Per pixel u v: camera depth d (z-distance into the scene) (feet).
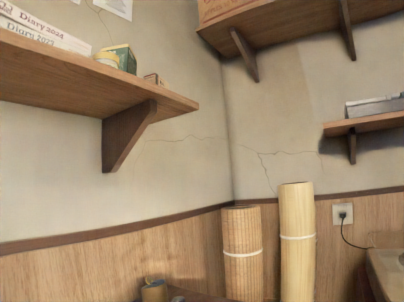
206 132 2.940
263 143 3.180
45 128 1.243
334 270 2.436
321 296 2.471
